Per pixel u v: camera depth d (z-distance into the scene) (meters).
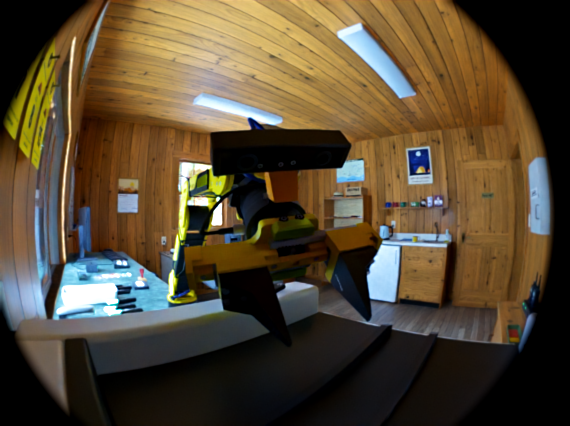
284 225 0.213
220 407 0.133
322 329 0.269
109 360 0.150
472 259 2.571
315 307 0.325
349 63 1.870
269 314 0.164
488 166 2.374
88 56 0.966
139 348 0.170
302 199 5.260
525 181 1.444
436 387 0.126
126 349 0.162
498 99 1.715
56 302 0.660
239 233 0.259
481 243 2.479
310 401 0.142
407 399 0.123
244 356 0.210
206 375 0.173
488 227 2.406
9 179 0.234
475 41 1.046
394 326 2.473
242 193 0.291
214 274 0.197
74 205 2.586
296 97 2.672
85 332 0.145
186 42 1.549
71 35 0.396
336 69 2.001
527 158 1.290
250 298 0.195
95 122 2.711
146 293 0.963
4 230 0.217
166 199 3.538
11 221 0.253
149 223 3.359
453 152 2.993
